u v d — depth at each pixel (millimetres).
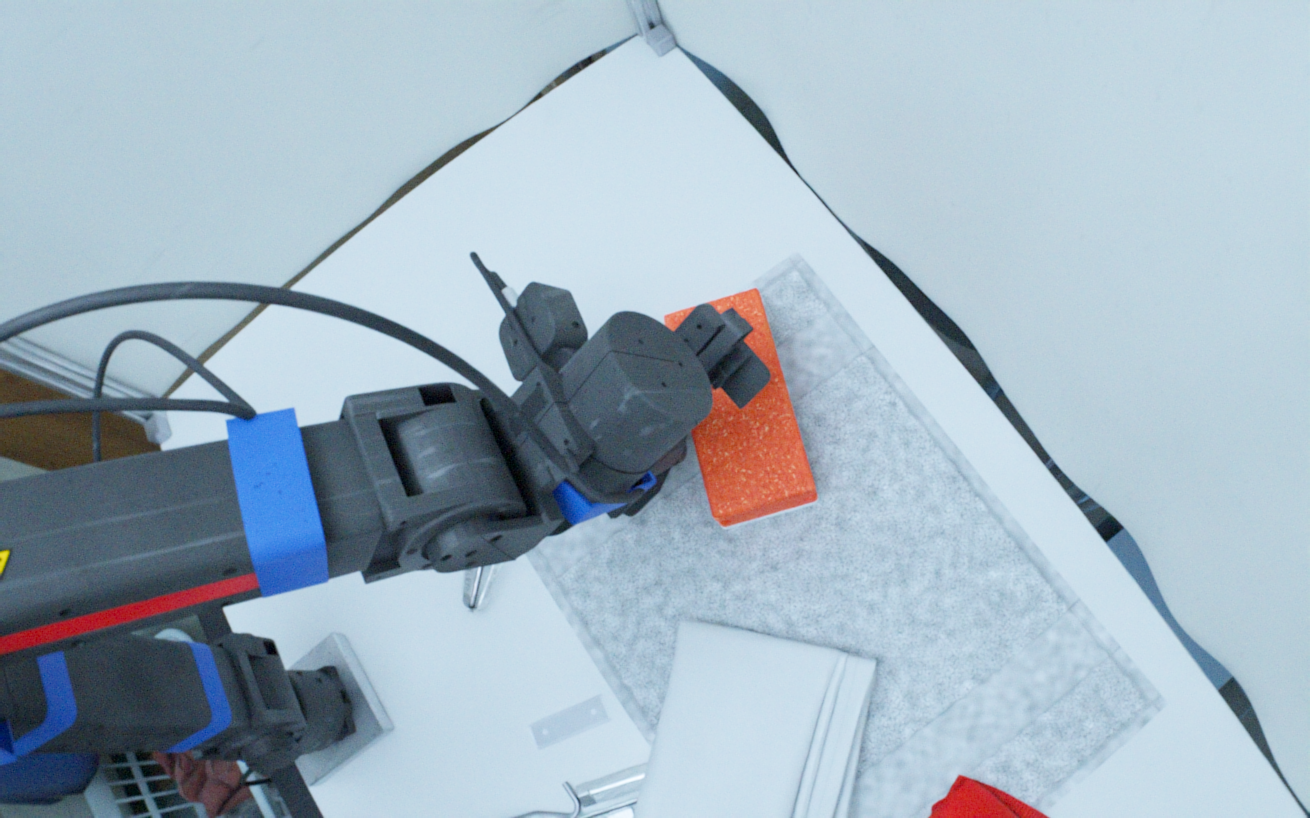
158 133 466
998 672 538
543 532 363
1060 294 420
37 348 504
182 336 629
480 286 646
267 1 451
